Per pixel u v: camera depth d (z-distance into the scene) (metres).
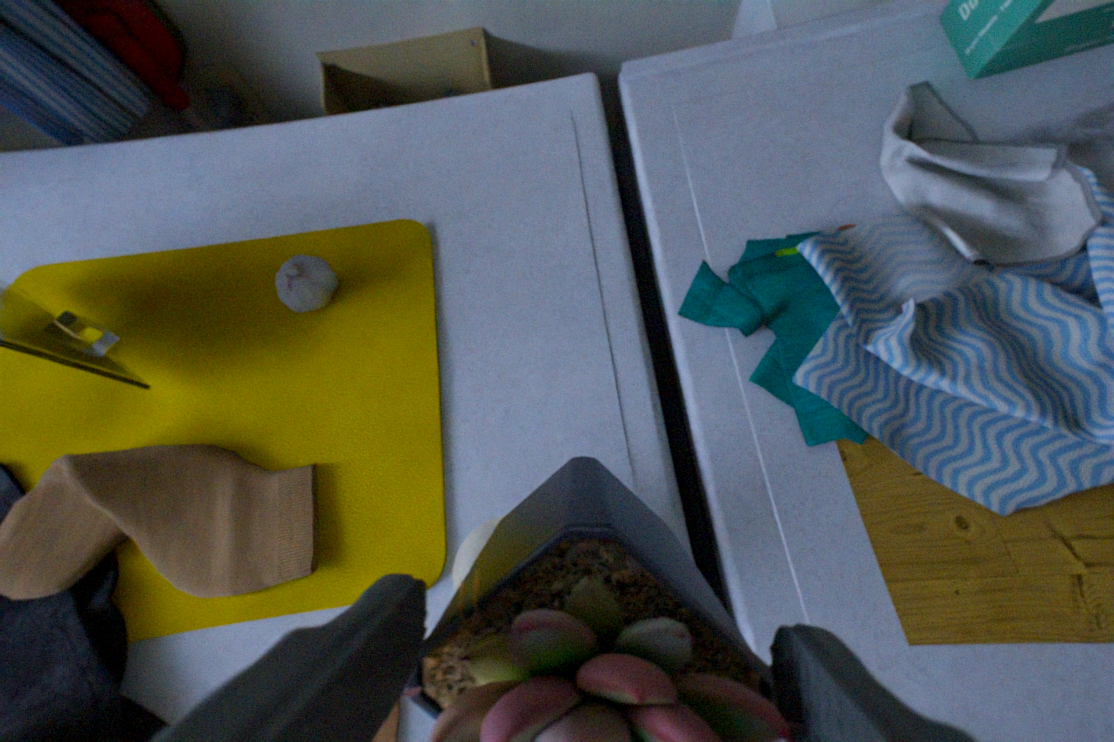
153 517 0.402
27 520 0.413
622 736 0.105
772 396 0.410
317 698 0.082
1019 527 0.366
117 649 0.387
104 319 0.484
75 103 0.550
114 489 0.396
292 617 0.388
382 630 0.106
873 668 0.348
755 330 0.421
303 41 0.612
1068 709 0.336
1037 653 0.345
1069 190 0.426
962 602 0.355
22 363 0.476
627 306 0.442
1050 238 0.424
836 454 0.391
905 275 0.417
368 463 0.415
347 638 0.097
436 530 0.393
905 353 0.380
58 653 0.381
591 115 0.512
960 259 0.416
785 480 0.389
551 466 0.403
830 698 0.097
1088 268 0.415
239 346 0.462
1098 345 0.381
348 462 0.417
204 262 0.494
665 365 0.487
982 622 0.351
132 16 0.552
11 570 0.397
